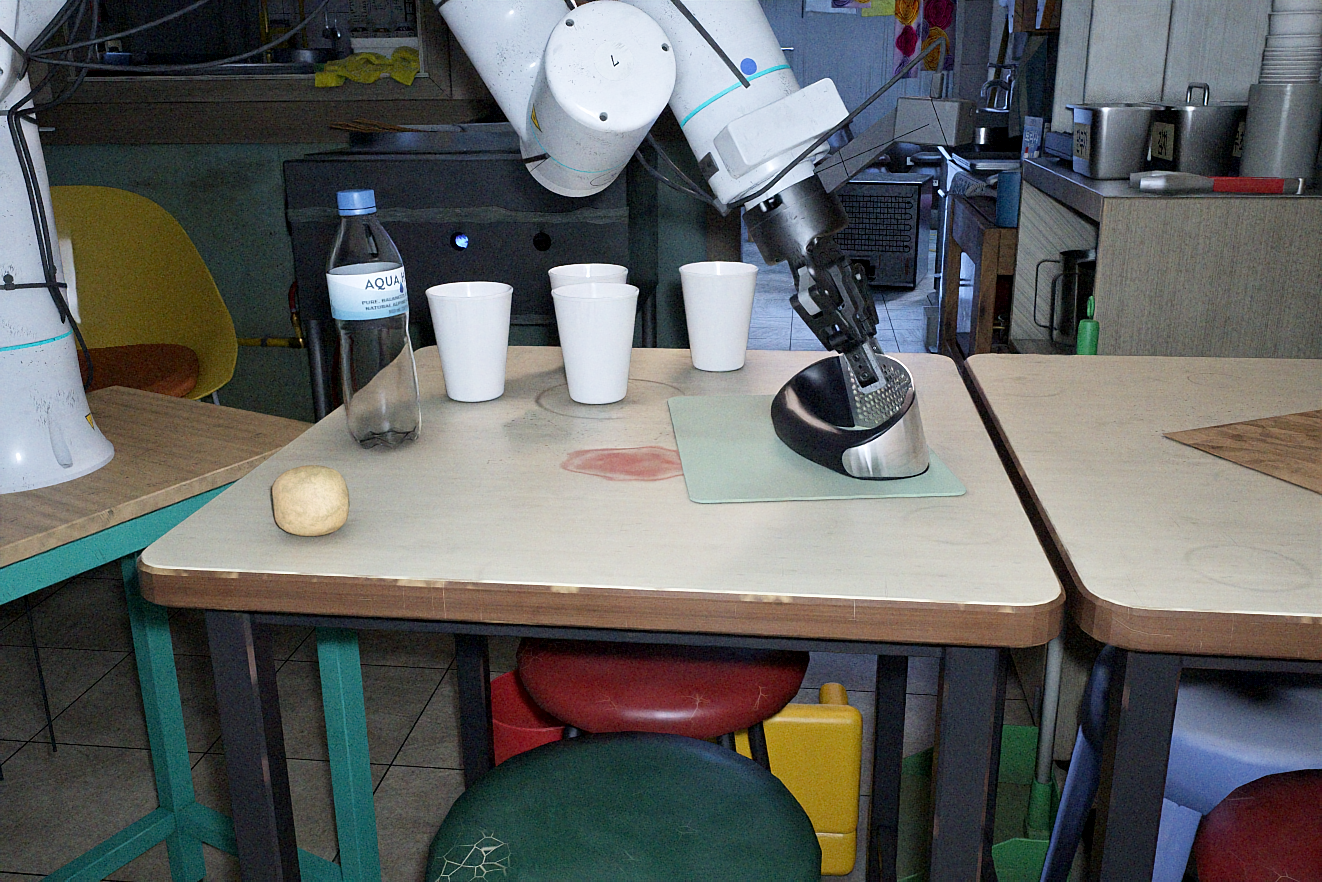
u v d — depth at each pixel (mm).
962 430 987
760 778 981
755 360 1229
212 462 1071
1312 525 778
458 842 905
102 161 3081
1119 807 740
